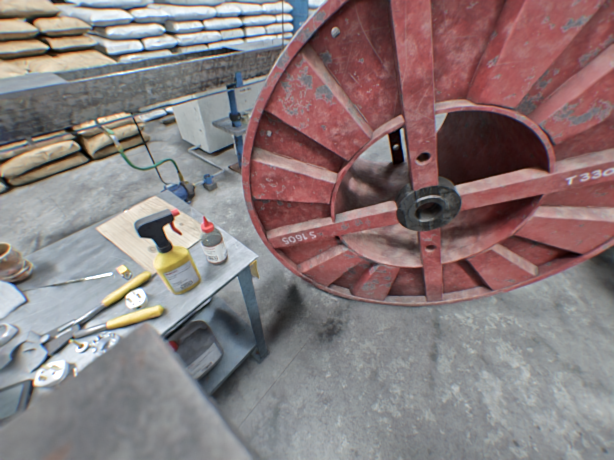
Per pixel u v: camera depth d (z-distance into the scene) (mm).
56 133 2448
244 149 923
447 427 1157
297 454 1082
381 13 659
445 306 1597
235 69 1994
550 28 598
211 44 3765
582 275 1789
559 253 1181
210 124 2683
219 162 2831
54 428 103
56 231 2014
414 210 1020
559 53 628
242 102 2859
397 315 1547
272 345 1406
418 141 828
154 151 2989
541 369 1341
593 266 1849
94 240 809
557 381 1301
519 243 1168
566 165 850
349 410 1197
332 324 1499
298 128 851
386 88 781
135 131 2905
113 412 107
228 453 98
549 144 787
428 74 692
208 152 2993
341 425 1156
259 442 1108
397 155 1958
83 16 2801
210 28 3633
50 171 2535
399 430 1146
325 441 1114
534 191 904
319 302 1602
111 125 2711
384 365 1342
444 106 761
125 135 2847
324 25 691
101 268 731
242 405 1204
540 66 651
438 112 761
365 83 779
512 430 1153
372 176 1917
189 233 830
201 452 98
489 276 1278
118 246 778
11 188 2416
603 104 693
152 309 612
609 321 1543
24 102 1228
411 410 1201
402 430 1146
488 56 677
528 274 1230
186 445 100
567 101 702
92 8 2930
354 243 1302
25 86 1221
